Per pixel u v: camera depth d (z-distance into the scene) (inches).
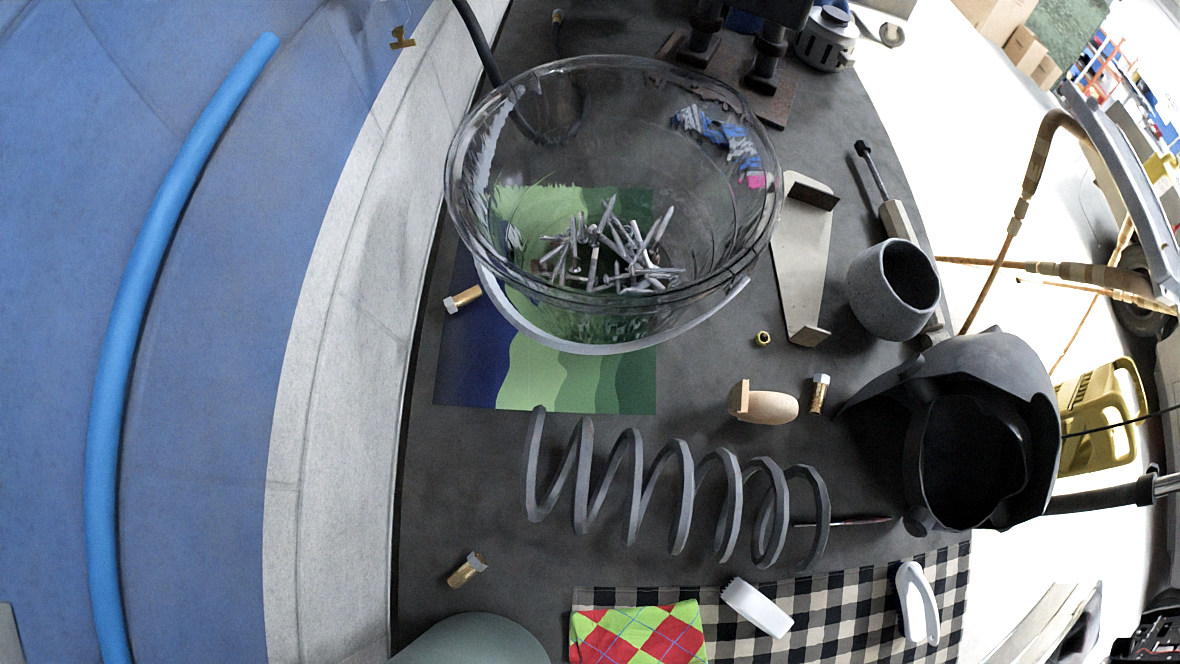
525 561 19.28
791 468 18.46
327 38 11.59
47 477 2.95
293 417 12.81
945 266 61.56
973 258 45.07
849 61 28.37
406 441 22.79
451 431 21.35
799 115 29.00
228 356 9.57
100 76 3.25
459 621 16.09
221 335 9.26
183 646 5.59
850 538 19.23
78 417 4.15
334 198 14.65
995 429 15.52
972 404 17.24
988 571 43.75
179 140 6.52
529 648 15.82
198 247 8.04
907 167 69.10
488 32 31.20
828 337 22.95
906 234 23.28
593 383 22.14
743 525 19.75
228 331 9.55
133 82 4.34
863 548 18.99
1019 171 72.93
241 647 7.87
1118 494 13.78
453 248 24.82
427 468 20.71
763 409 19.49
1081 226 68.89
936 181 68.41
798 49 31.22
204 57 6.36
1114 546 38.96
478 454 20.99
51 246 3.23
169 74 5.40
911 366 14.09
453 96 26.06
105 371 4.58
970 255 62.62
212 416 8.81
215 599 7.51
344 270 16.05
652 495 20.34
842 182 26.80
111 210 4.85
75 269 4.03
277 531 11.19
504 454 21.00
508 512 20.07
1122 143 18.35
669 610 17.78
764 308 23.52
